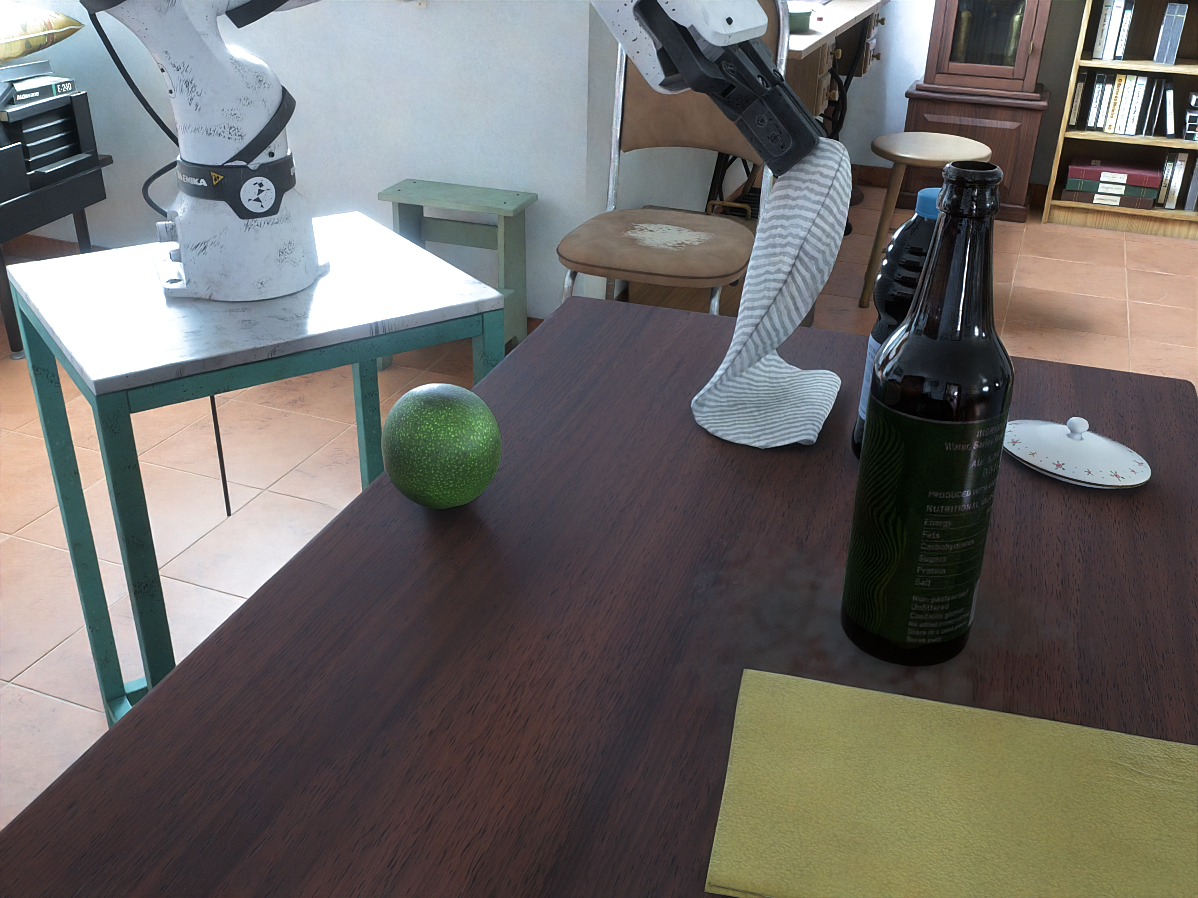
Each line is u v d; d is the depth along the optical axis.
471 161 2.918
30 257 3.603
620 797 0.454
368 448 1.665
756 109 0.646
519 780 0.461
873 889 0.412
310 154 3.083
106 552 2.149
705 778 0.465
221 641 0.537
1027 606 0.576
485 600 0.570
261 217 1.213
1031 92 4.053
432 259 1.371
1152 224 4.102
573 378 0.810
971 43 4.256
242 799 0.449
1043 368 0.845
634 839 0.435
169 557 2.139
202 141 1.171
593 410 0.765
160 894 0.408
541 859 0.426
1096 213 4.154
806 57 3.112
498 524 0.634
